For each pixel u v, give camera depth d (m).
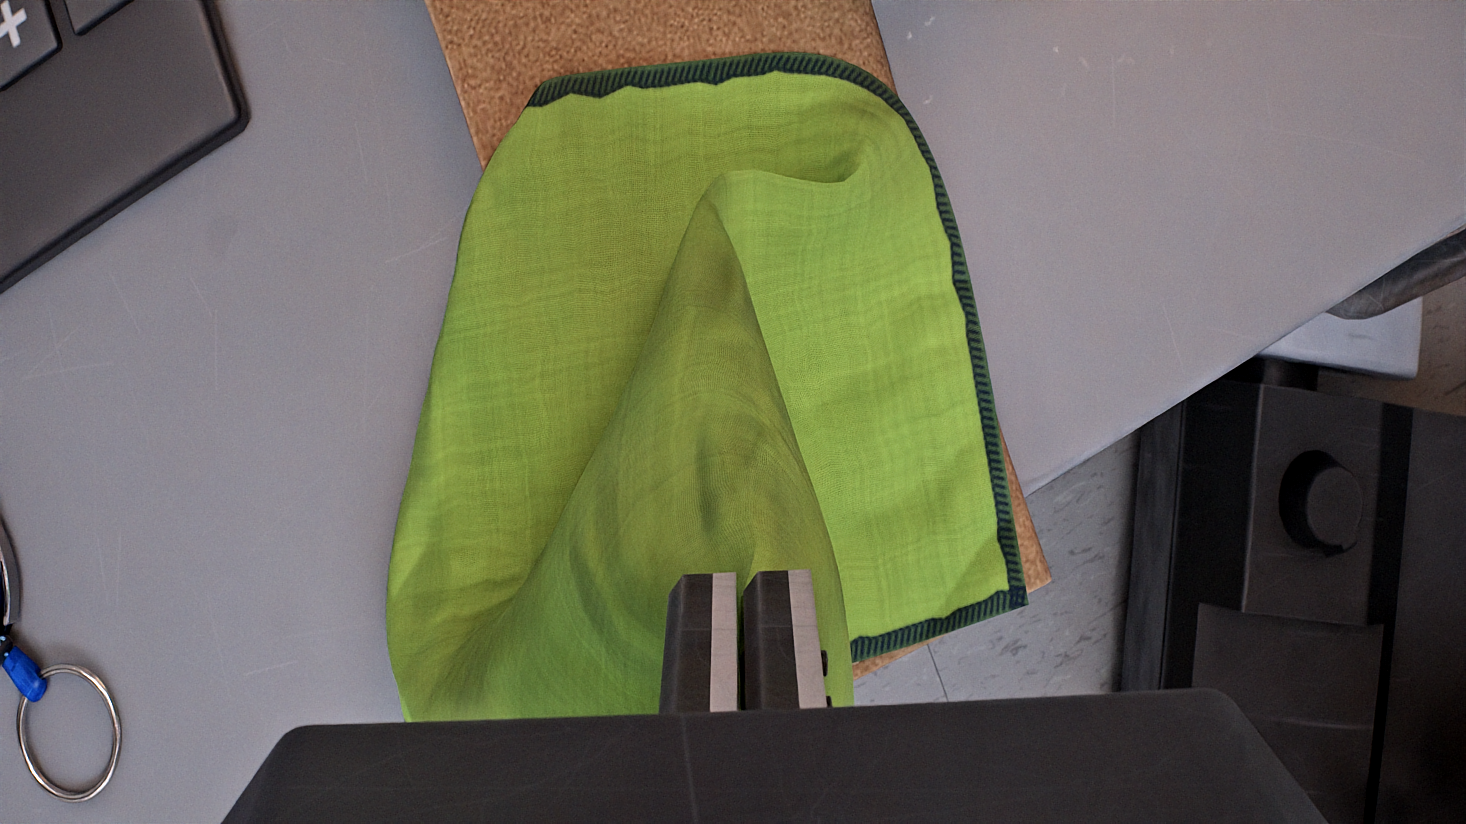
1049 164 0.394
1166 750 0.143
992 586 0.382
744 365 0.280
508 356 0.373
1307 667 0.952
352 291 0.401
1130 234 0.395
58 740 0.411
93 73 0.385
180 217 0.400
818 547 0.252
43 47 0.381
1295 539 0.921
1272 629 0.951
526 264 0.369
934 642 1.149
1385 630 0.952
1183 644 0.959
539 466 0.375
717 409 0.262
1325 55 0.390
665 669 0.192
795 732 0.148
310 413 0.403
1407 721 0.975
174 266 0.401
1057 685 1.149
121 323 0.402
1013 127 0.394
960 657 1.149
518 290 0.370
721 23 0.373
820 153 0.368
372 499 0.404
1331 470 0.885
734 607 0.203
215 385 0.403
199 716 0.409
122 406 0.404
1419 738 0.975
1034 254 0.396
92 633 0.409
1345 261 0.394
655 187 0.372
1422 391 1.127
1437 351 1.125
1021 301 0.397
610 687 0.271
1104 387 0.398
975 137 0.394
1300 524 0.902
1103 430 0.399
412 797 0.141
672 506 0.246
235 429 0.404
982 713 0.149
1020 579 0.382
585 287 0.371
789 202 0.356
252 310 0.401
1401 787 0.978
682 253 0.317
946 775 0.141
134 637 0.408
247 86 0.397
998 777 0.141
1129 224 0.395
